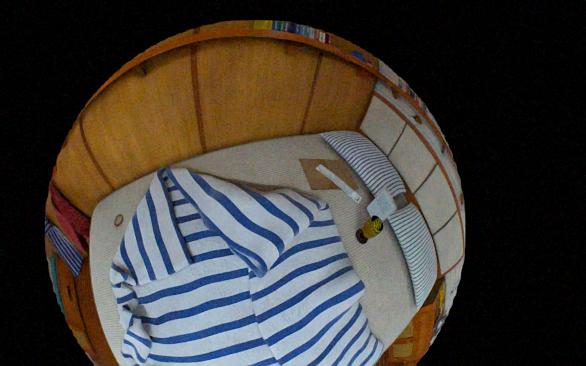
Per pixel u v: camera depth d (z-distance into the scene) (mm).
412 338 582
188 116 654
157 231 617
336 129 1069
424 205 713
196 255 615
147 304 522
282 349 475
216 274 596
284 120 886
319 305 525
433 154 467
